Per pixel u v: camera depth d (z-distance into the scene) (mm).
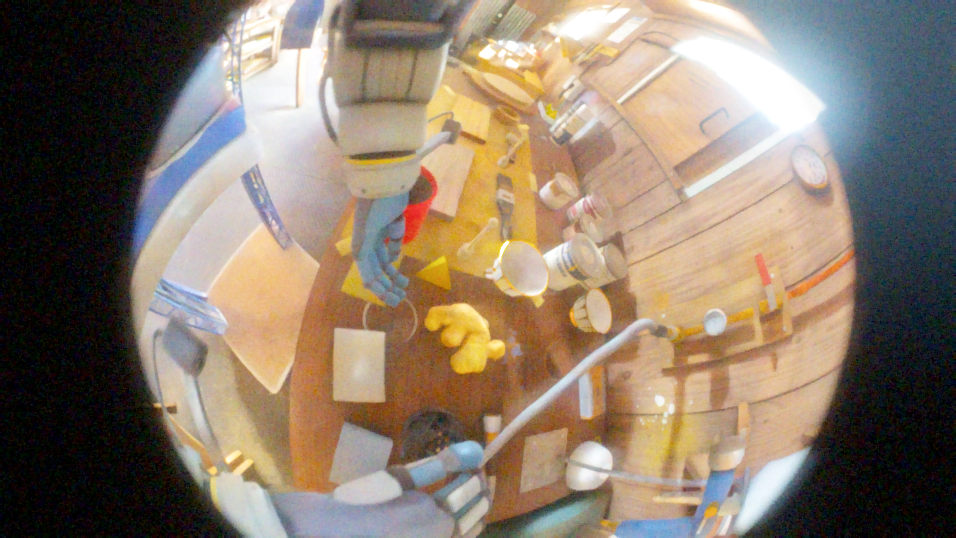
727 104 195
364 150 109
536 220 497
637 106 490
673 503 148
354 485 52
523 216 477
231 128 71
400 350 259
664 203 418
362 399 197
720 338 238
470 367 271
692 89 283
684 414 253
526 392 327
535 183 558
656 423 296
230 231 609
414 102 111
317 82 1136
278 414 535
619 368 432
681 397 275
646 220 464
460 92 586
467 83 649
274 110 865
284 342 582
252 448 339
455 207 365
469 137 486
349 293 244
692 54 219
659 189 435
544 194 529
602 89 644
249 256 569
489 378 306
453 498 66
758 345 160
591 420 373
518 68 1200
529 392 329
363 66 69
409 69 84
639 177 498
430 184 269
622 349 443
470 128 484
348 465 150
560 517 227
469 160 430
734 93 158
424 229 339
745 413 112
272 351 537
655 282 412
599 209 497
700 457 165
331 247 252
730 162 242
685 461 185
